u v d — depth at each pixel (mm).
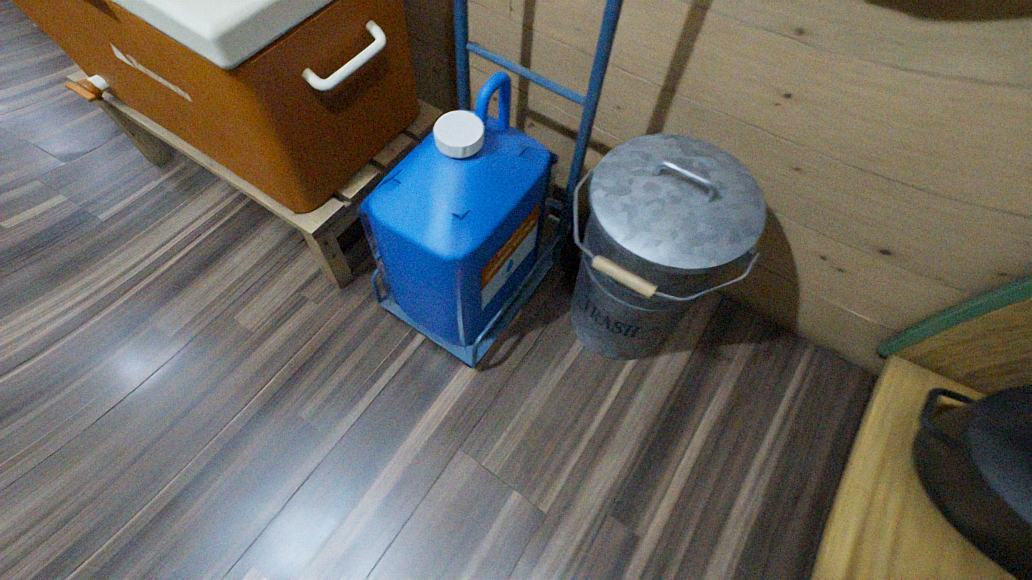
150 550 906
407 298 982
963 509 812
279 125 808
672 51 821
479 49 852
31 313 1115
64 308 1120
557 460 978
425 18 1083
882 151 757
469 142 733
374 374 1055
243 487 950
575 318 1068
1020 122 678
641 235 729
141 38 791
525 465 973
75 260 1177
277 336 1094
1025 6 619
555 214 1261
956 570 823
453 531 918
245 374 1052
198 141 1000
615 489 955
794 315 1075
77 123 1370
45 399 1029
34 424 1008
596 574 890
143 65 870
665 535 921
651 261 721
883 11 655
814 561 911
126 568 896
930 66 671
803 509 948
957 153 720
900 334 952
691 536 921
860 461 883
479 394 1038
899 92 700
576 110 1018
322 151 914
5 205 1242
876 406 928
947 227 791
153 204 1255
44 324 1103
